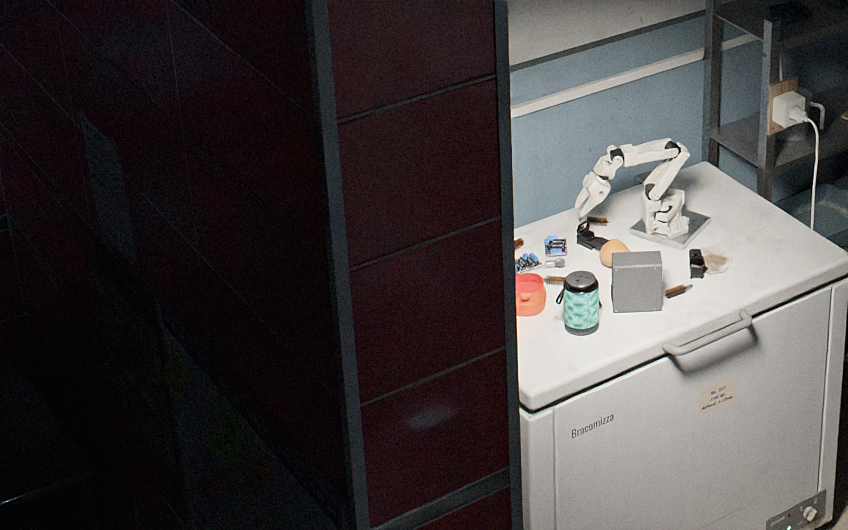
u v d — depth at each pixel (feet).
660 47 14.178
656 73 14.259
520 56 13.242
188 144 7.727
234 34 6.899
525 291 12.563
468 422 7.488
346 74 6.400
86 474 10.422
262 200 7.154
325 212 6.610
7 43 9.825
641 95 14.241
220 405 8.293
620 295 12.341
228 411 8.201
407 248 6.906
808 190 15.999
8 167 10.616
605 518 12.534
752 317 12.828
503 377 7.525
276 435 7.680
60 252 10.138
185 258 8.216
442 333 7.195
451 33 6.646
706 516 13.319
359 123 6.520
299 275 7.039
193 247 8.082
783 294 12.885
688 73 14.504
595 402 11.994
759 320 12.844
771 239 13.435
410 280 6.974
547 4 13.224
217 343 8.171
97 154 8.931
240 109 7.073
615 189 14.451
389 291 6.923
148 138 8.178
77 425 10.995
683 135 14.744
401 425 7.238
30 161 10.132
